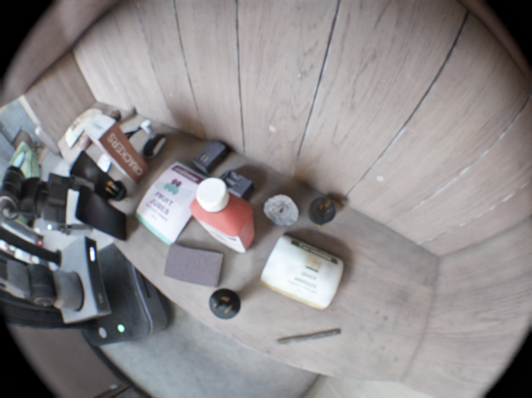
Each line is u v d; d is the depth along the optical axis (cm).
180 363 55.8
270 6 13.2
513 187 8.5
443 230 27.4
